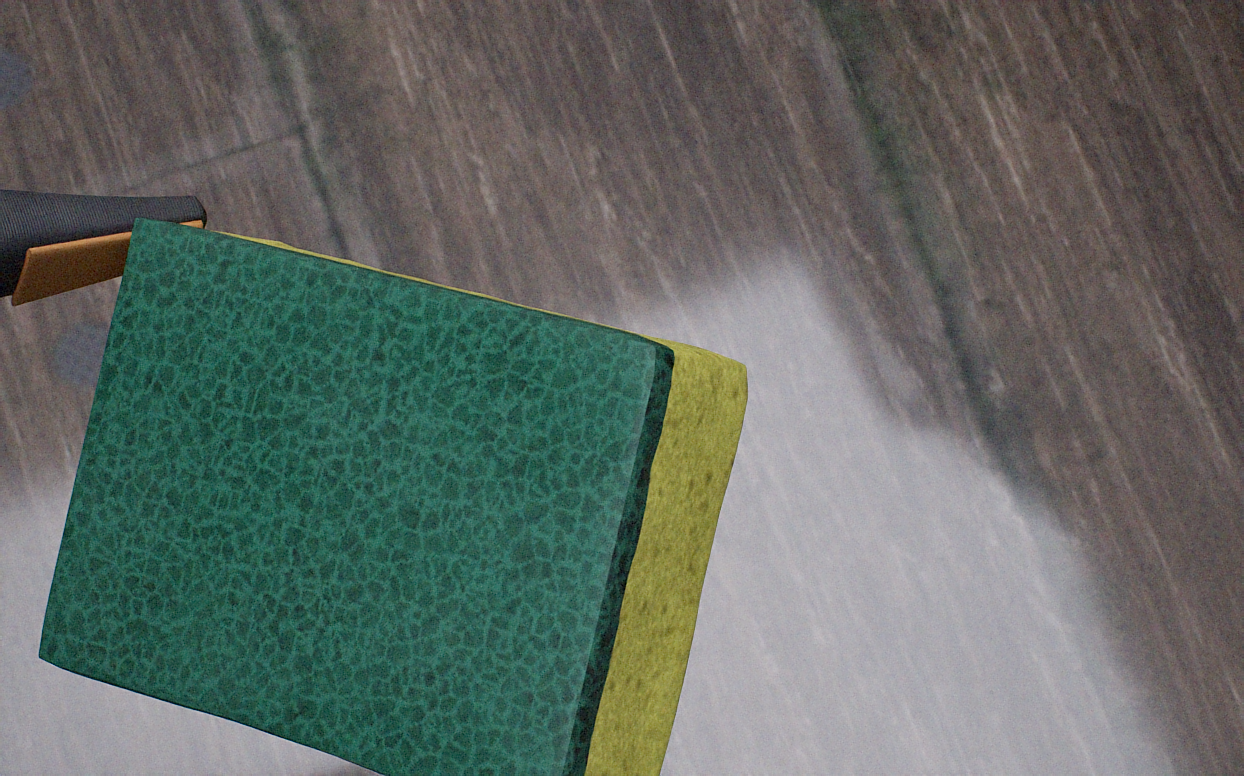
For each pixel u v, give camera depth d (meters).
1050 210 0.629
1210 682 0.600
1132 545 0.608
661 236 0.628
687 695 0.600
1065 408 0.616
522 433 0.422
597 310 0.623
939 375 0.618
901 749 0.596
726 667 0.601
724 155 0.633
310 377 0.438
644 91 0.637
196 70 0.639
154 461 0.448
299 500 0.437
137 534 0.449
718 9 0.642
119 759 0.597
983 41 0.640
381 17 0.642
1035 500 0.611
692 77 0.638
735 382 0.430
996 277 0.624
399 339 0.432
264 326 0.442
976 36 0.640
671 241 0.627
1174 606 0.604
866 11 0.642
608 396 0.416
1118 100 0.635
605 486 0.415
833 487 0.612
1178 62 0.638
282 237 0.628
